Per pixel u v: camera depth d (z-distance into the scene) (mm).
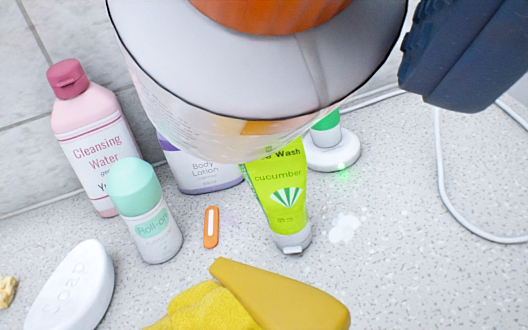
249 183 361
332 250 372
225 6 53
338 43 61
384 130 469
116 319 375
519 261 320
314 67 61
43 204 523
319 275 357
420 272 336
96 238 458
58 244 466
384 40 65
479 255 333
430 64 52
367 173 428
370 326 314
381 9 64
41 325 350
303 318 145
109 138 432
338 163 435
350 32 62
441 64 51
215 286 346
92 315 366
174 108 70
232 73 61
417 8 62
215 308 318
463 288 317
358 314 324
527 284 305
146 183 373
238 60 60
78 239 464
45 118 478
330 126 431
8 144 486
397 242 362
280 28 55
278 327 145
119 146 439
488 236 338
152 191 380
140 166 377
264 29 55
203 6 56
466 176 394
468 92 53
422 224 368
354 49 62
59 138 424
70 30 440
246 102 62
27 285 432
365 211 394
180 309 339
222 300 323
